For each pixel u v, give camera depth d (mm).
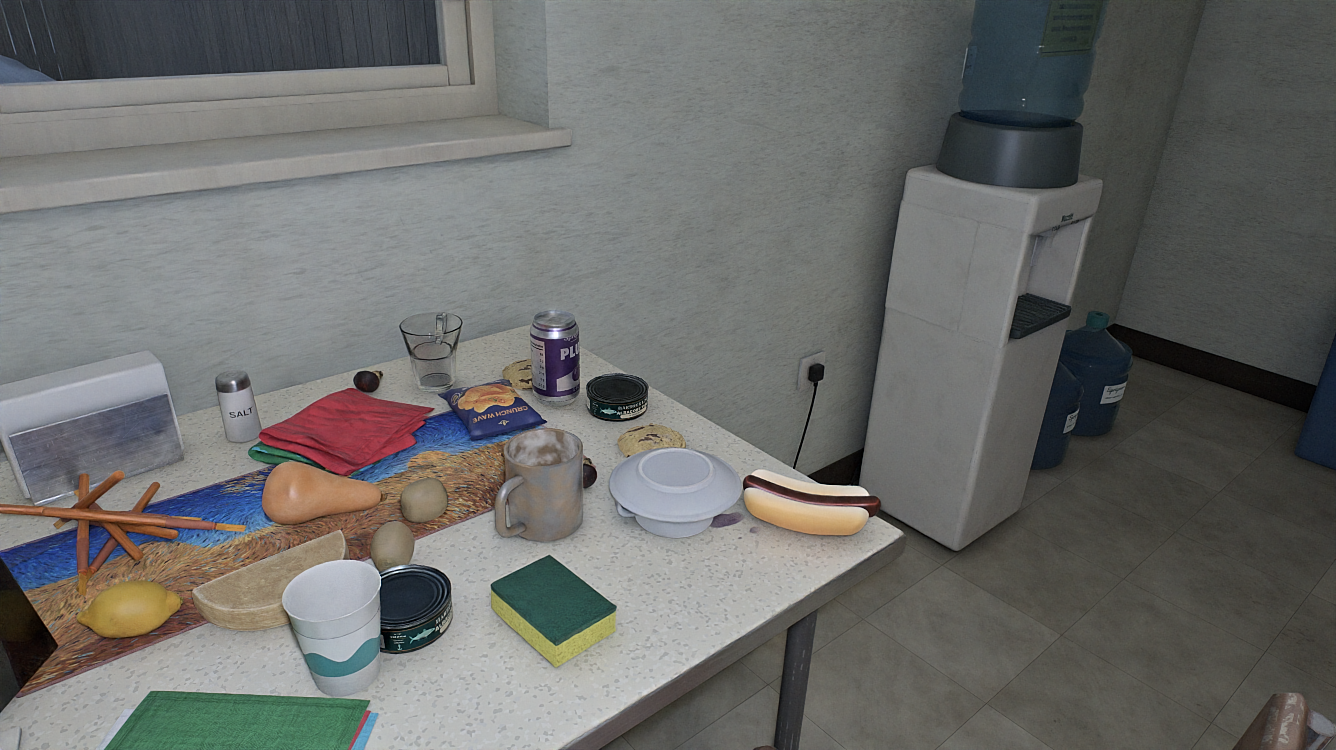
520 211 1357
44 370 1008
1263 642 1842
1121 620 1891
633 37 1378
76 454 921
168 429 981
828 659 1755
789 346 1956
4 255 944
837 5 1658
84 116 1075
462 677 715
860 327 2120
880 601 1923
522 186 1343
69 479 925
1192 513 2283
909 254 1942
